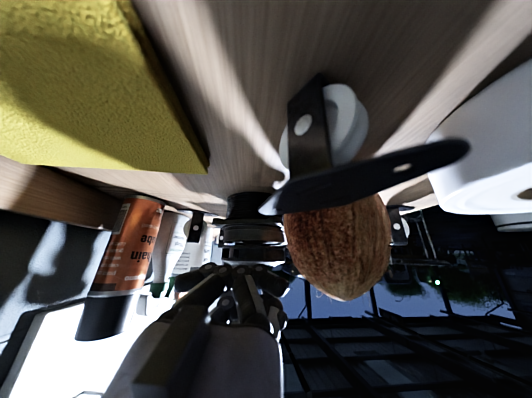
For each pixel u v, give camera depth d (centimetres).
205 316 7.9
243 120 12.3
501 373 334.2
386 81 9.4
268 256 24.1
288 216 16.9
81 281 27.6
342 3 6.6
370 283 13.2
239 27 7.4
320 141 7.3
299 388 443.5
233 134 13.8
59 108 9.9
